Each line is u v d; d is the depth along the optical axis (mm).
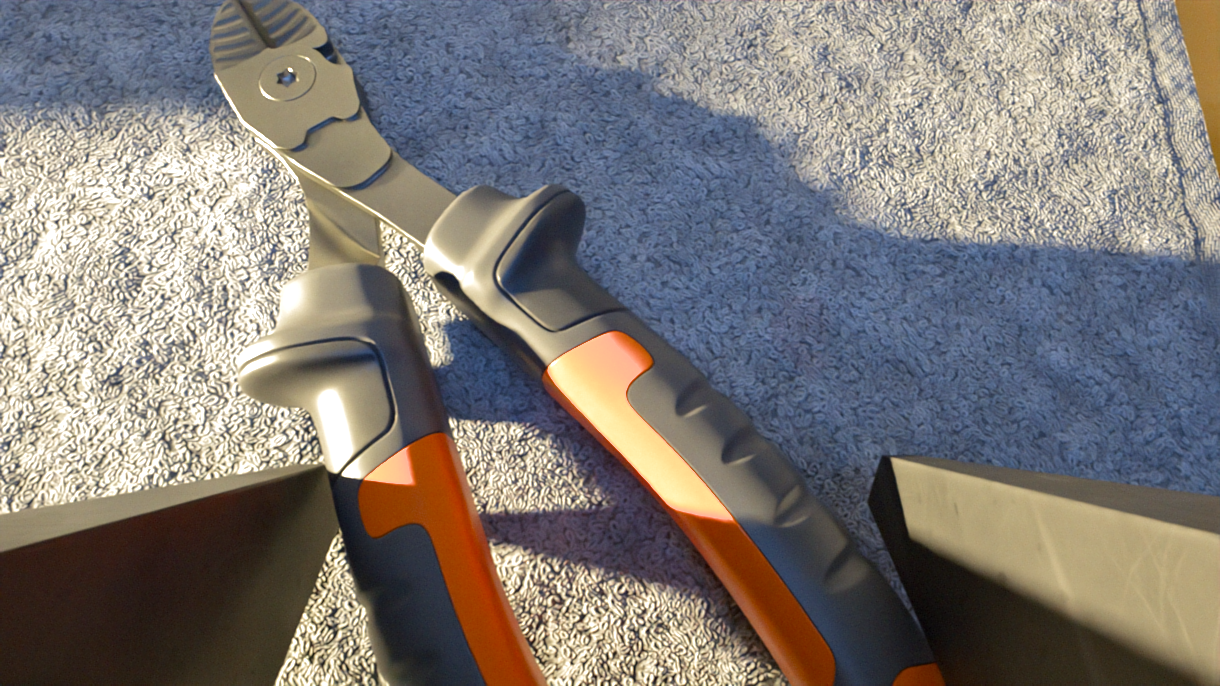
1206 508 59
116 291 125
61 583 55
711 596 117
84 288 125
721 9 156
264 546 87
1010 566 74
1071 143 153
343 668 110
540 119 143
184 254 128
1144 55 162
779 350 132
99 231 128
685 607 117
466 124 141
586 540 119
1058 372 135
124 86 138
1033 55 159
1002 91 155
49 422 117
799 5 158
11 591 50
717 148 145
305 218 132
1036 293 140
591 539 119
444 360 126
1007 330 137
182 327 124
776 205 142
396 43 146
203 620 74
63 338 122
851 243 140
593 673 112
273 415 121
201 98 138
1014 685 74
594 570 117
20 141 132
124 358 121
